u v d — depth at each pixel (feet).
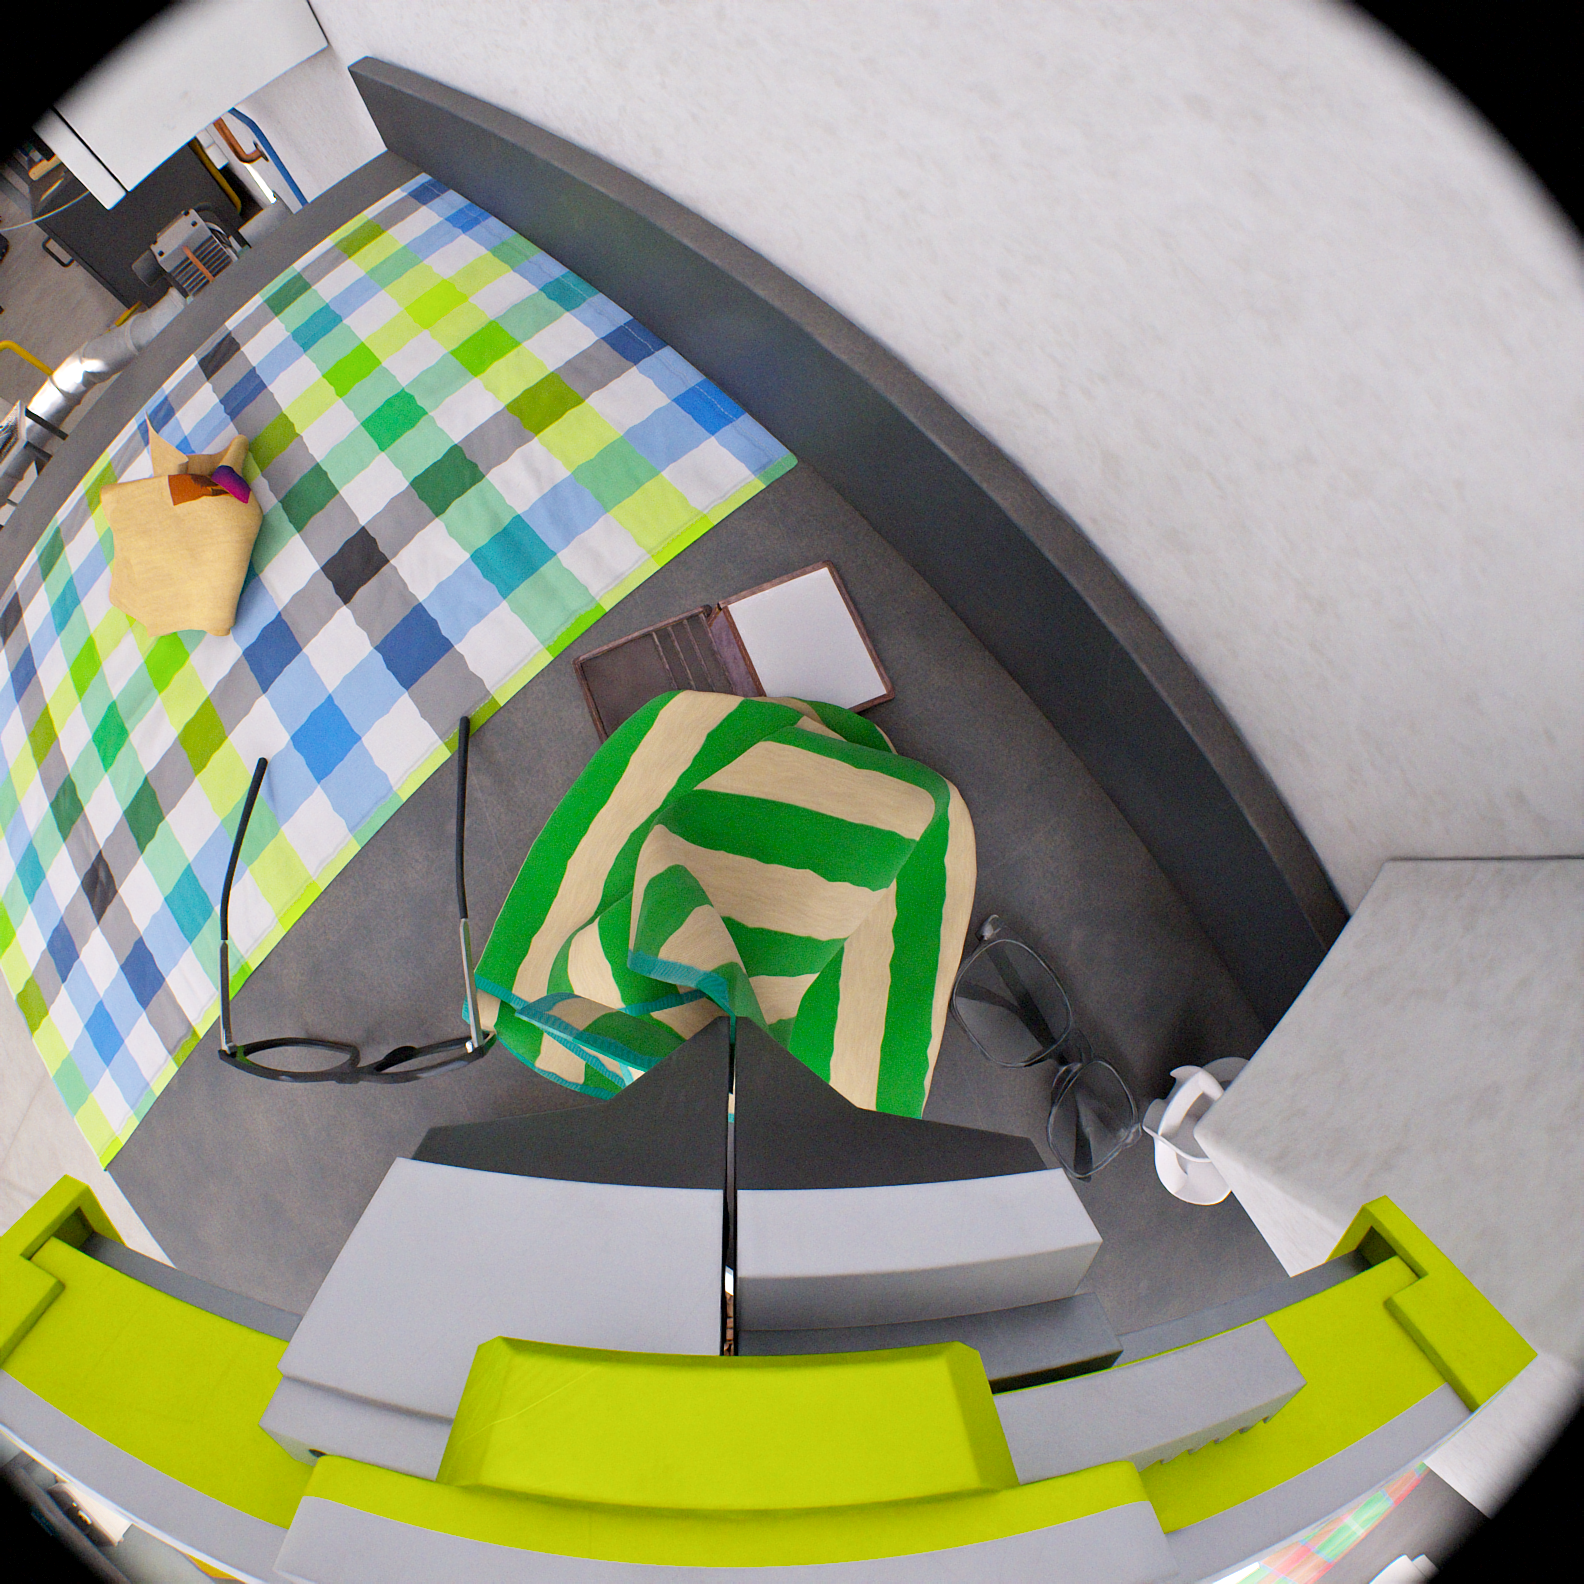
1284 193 0.204
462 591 0.858
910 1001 0.802
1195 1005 0.857
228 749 0.833
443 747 0.846
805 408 0.761
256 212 4.038
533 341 0.884
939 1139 0.232
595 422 0.877
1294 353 0.287
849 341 0.623
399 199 0.902
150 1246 3.486
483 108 0.643
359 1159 0.812
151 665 0.838
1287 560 0.421
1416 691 0.372
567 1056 0.815
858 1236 0.176
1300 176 0.187
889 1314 0.169
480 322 0.884
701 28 0.360
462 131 0.683
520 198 0.780
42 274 3.979
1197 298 0.317
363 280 0.887
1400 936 0.419
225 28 0.467
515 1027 0.782
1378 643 0.384
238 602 0.848
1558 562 0.201
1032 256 0.397
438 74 0.641
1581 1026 0.205
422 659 0.851
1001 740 0.869
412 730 0.846
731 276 0.630
